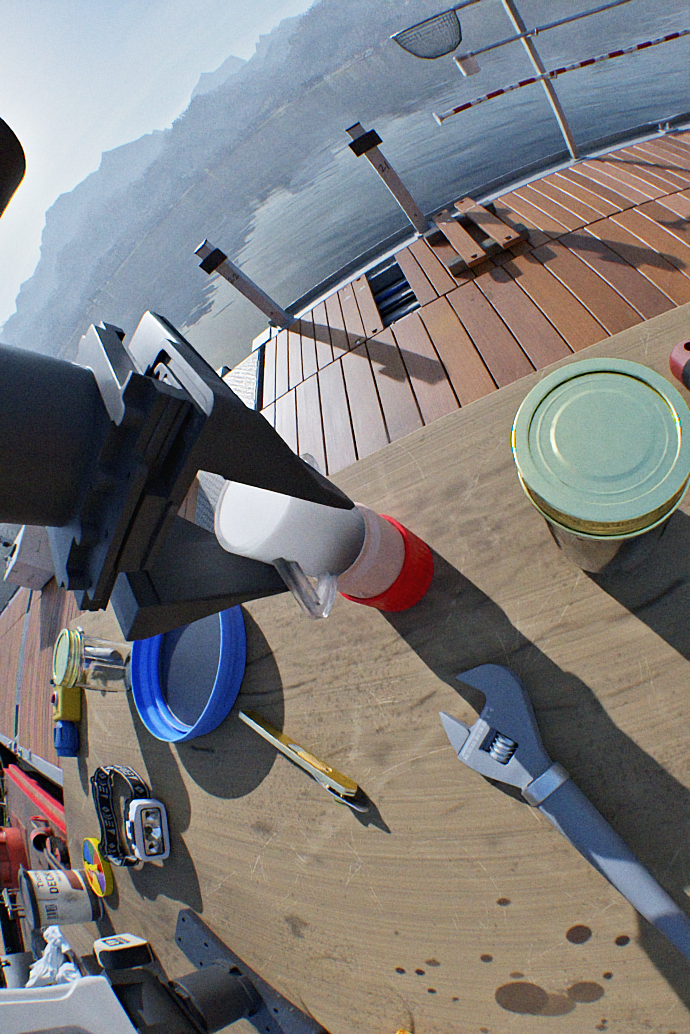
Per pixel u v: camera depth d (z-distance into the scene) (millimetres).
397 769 211
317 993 150
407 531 234
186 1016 115
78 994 81
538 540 215
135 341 141
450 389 1323
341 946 167
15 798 3167
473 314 1387
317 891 198
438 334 1460
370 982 141
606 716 157
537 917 122
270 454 110
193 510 2101
